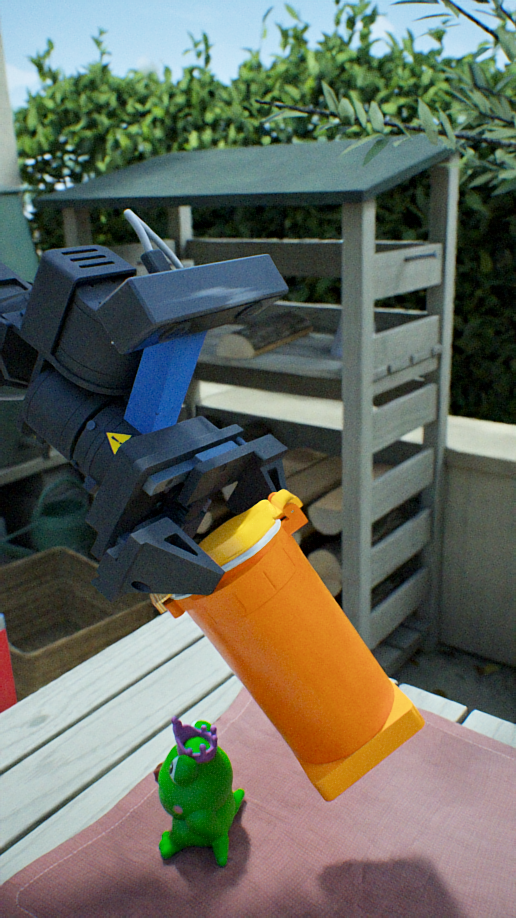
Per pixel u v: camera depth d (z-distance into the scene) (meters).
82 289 0.445
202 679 0.731
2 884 0.519
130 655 0.773
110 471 0.443
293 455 2.029
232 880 0.516
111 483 0.444
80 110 2.951
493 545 1.912
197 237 2.666
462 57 2.263
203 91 2.650
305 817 0.566
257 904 0.496
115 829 0.561
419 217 2.380
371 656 0.483
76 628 2.200
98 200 1.715
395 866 0.520
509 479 1.839
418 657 2.024
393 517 1.898
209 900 0.502
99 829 0.561
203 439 0.469
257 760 0.623
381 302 2.375
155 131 2.655
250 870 0.522
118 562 0.417
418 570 1.990
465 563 1.972
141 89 2.797
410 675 1.952
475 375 2.313
